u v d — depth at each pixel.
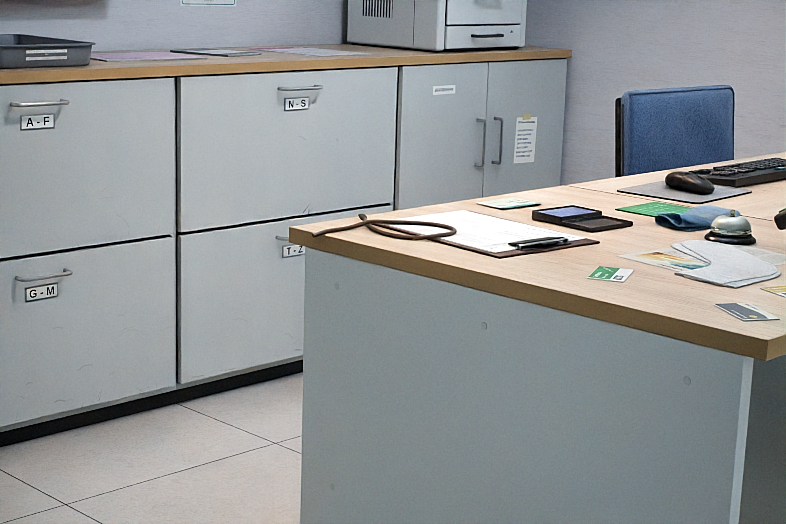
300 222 3.863
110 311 3.459
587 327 1.920
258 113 3.687
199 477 3.208
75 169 3.314
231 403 3.739
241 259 3.734
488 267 2.075
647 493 1.885
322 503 2.373
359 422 2.279
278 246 3.821
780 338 1.745
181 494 3.105
